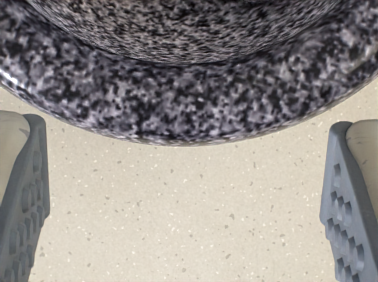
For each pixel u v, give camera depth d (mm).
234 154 320
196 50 263
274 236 322
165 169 320
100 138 319
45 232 321
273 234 322
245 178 321
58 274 322
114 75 236
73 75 234
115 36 264
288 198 321
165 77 238
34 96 237
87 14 268
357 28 235
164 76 238
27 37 234
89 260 322
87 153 319
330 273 324
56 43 236
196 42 268
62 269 322
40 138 131
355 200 118
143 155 320
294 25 257
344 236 123
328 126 320
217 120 236
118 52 250
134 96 235
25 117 132
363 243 113
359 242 115
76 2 270
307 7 262
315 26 241
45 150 133
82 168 320
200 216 322
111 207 321
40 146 131
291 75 235
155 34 271
